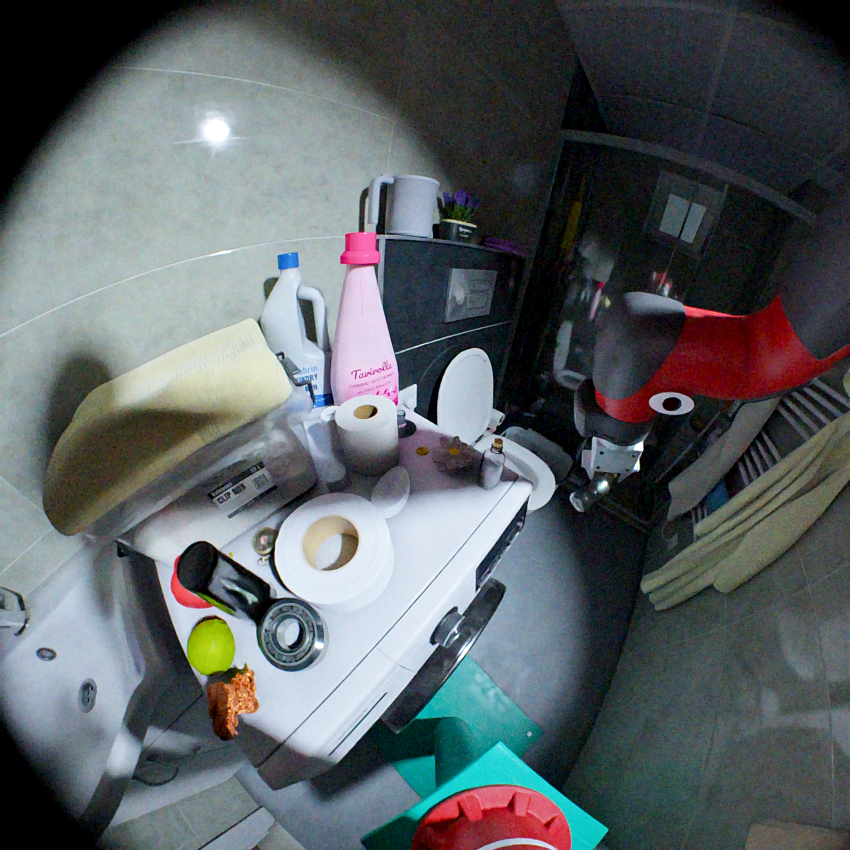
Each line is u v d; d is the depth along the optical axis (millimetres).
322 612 255
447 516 399
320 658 209
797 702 165
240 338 262
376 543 290
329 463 391
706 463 957
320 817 284
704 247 631
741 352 142
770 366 126
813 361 86
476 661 881
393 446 425
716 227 909
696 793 187
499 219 751
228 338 258
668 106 385
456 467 472
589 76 377
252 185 187
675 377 182
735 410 959
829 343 66
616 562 1331
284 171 210
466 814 134
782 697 202
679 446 1577
